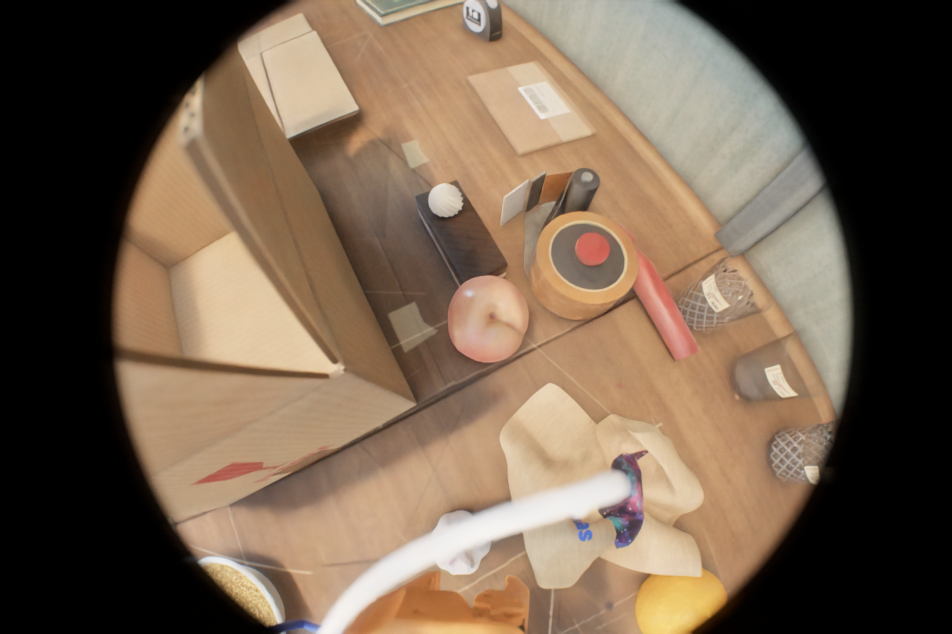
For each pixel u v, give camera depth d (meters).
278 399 0.114
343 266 0.289
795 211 0.283
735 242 0.367
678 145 0.402
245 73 0.211
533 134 0.430
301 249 0.161
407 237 0.377
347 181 0.402
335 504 0.285
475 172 0.411
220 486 0.194
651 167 0.426
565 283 0.304
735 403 0.325
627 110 0.450
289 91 0.409
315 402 0.149
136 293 0.276
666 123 0.402
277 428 0.153
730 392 0.329
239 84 0.131
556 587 0.246
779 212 0.299
